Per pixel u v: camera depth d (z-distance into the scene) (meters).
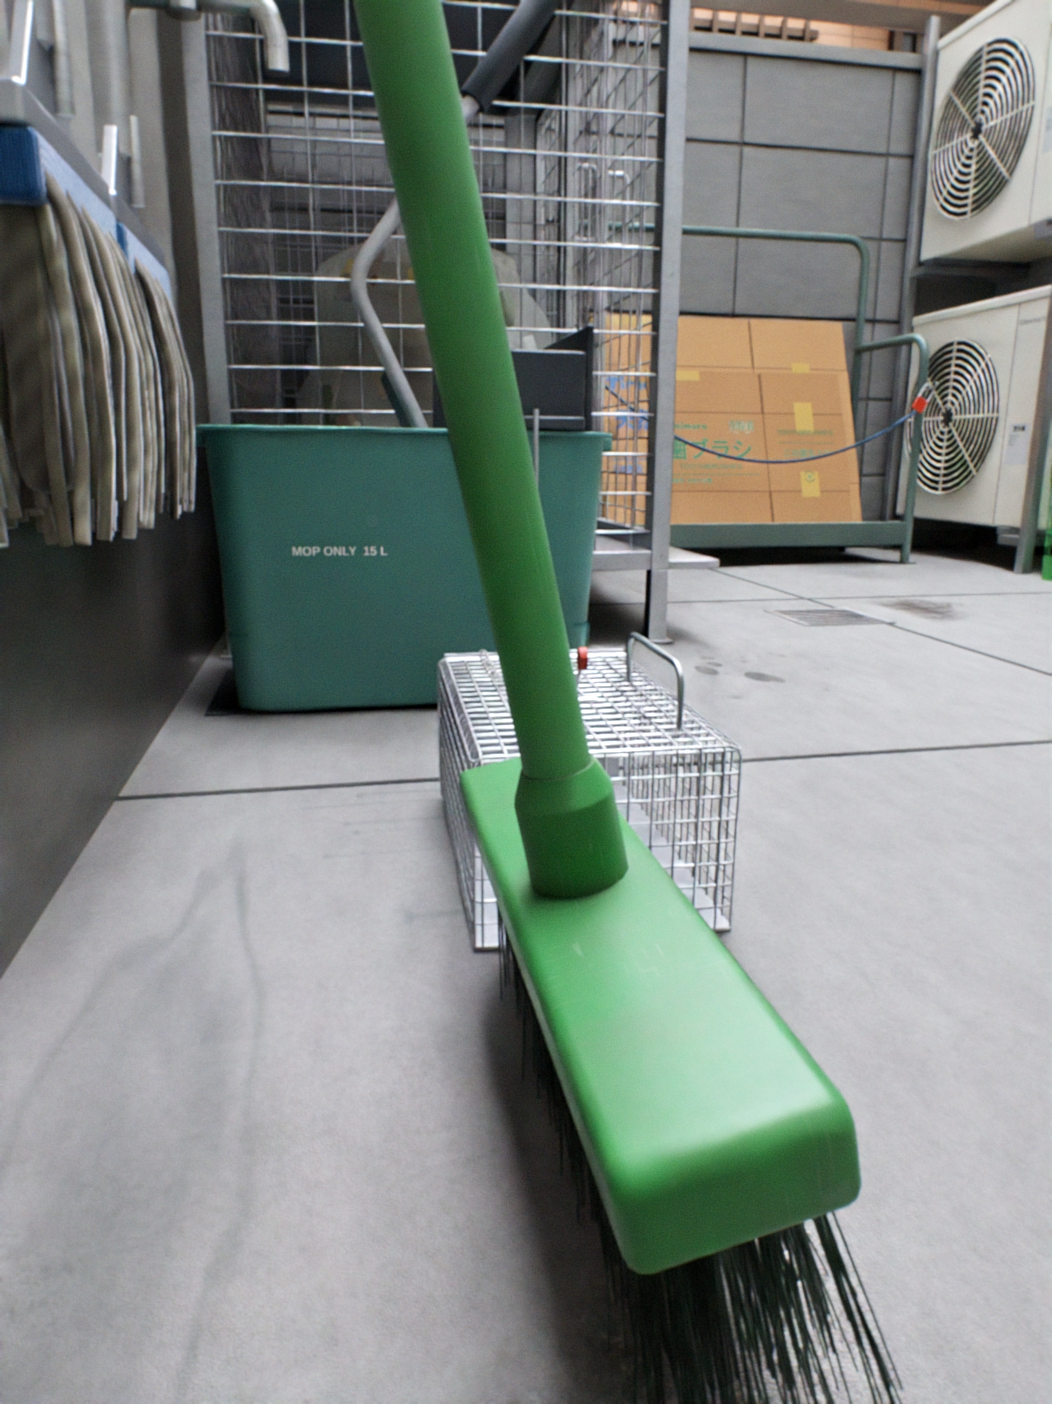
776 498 2.338
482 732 0.699
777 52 2.267
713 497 2.307
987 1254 0.301
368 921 0.519
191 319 1.183
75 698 0.607
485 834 0.368
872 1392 0.224
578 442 0.897
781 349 2.394
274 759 0.794
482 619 0.932
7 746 0.483
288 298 2.208
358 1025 0.424
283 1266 0.296
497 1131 0.357
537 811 0.299
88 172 0.503
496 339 0.263
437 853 0.608
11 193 0.408
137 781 0.740
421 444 0.870
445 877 0.573
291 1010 0.435
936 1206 0.321
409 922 0.518
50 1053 0.402
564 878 0.304
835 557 2.410
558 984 0.261
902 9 2.330
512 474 0.272
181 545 1.036
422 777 0.751
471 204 0.253
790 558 2.380
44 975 0.463
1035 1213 0.317
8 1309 0.280
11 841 0.482
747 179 2.340
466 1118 0.364
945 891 0.556
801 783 0.740
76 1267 0.295
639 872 0.312
